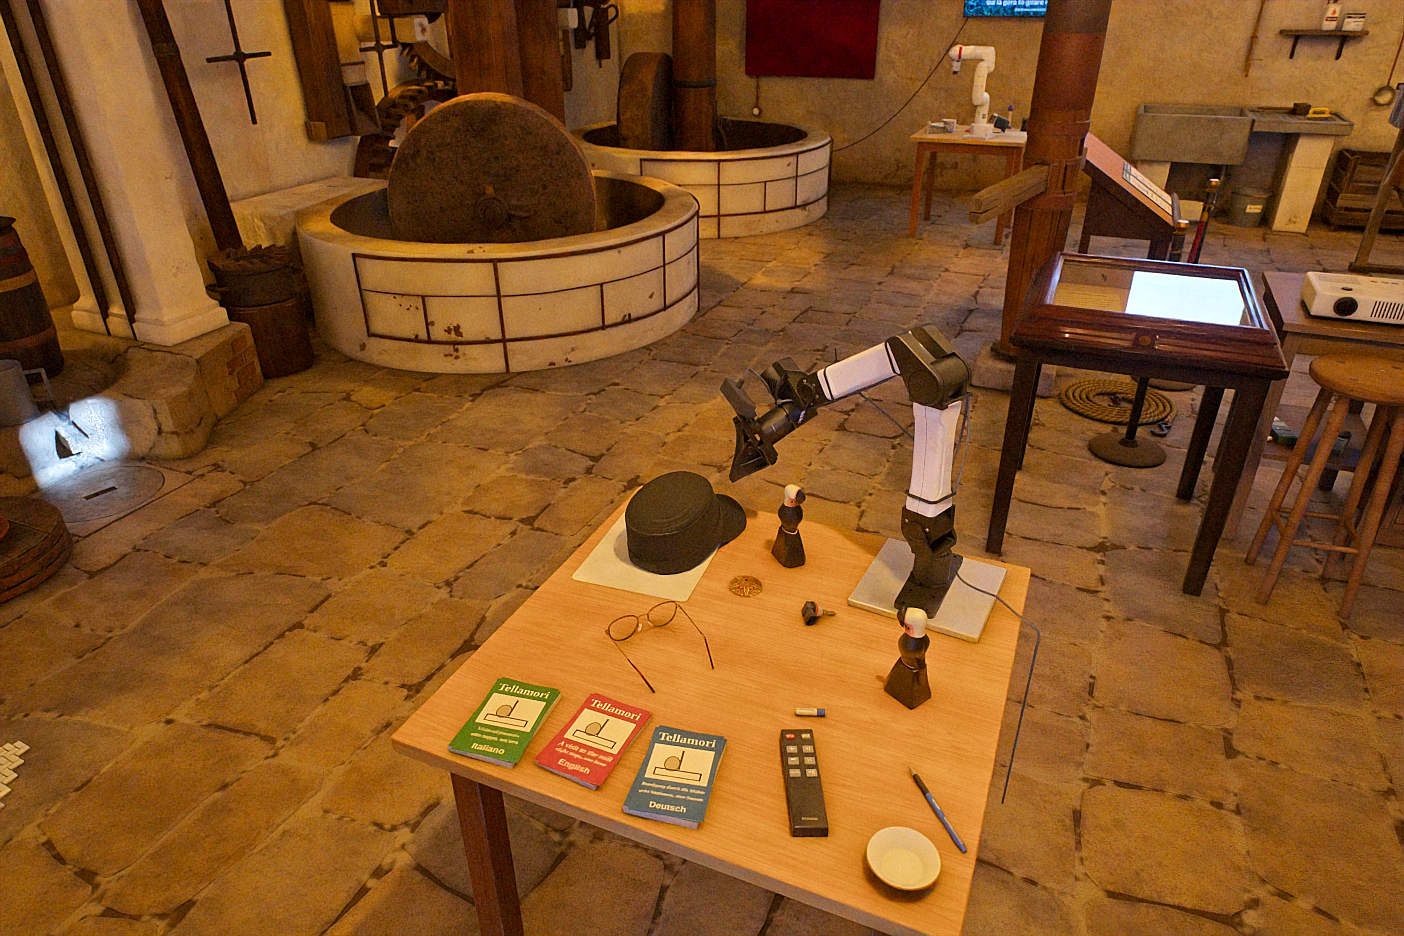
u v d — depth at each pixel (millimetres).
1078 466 3574
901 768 1230
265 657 2594
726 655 1440
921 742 1272
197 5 4835
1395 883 1919
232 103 5134
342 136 5666
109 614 2778
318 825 2073
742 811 1168
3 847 2030
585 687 1377
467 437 3849
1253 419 2518
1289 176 6695
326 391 4302
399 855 2004
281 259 4282
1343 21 6621
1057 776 2184
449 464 3633
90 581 2935
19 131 4160
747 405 1584
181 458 3685
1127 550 3049
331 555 3058
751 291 5640
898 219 7317
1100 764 2214
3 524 2898
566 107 8247
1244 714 2365
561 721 1314
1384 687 2447
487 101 4455
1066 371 4444
